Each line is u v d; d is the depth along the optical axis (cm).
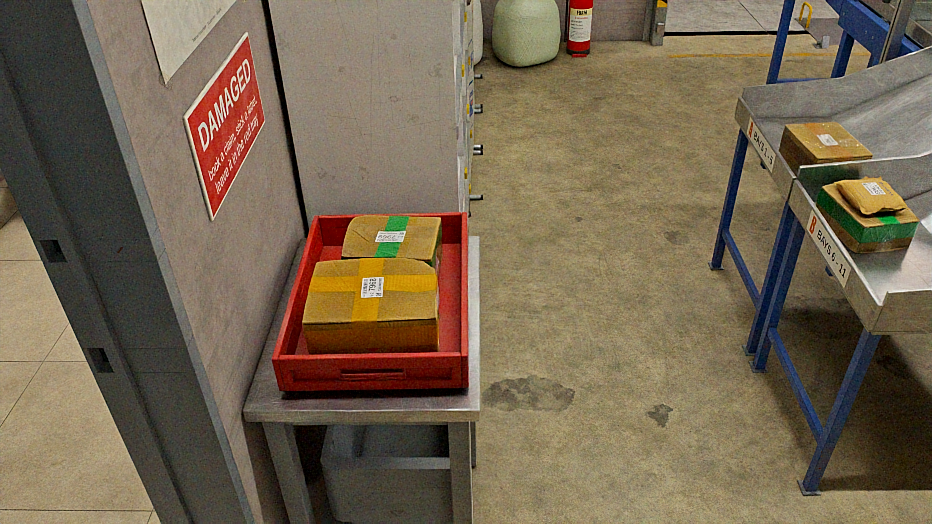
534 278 286.6
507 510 203.5
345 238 153.7
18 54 81.7
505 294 279.1
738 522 198.5
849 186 193.3
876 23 278.2
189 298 109.1
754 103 251.9
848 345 252.3
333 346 130.9
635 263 292.7
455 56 193.3
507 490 208.8
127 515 204.7
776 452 216.9
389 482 153.1
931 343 252.0
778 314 229.3
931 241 194.0
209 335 116.9
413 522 167.8
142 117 94.4
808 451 216.8
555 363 249.0
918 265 185.8
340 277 137.9
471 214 324.1
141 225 95.2
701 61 458.3
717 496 205.3
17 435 228.8
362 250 151.0
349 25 147.8
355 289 135.0
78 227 95.5
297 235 172.5
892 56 264.4
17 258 305.7
